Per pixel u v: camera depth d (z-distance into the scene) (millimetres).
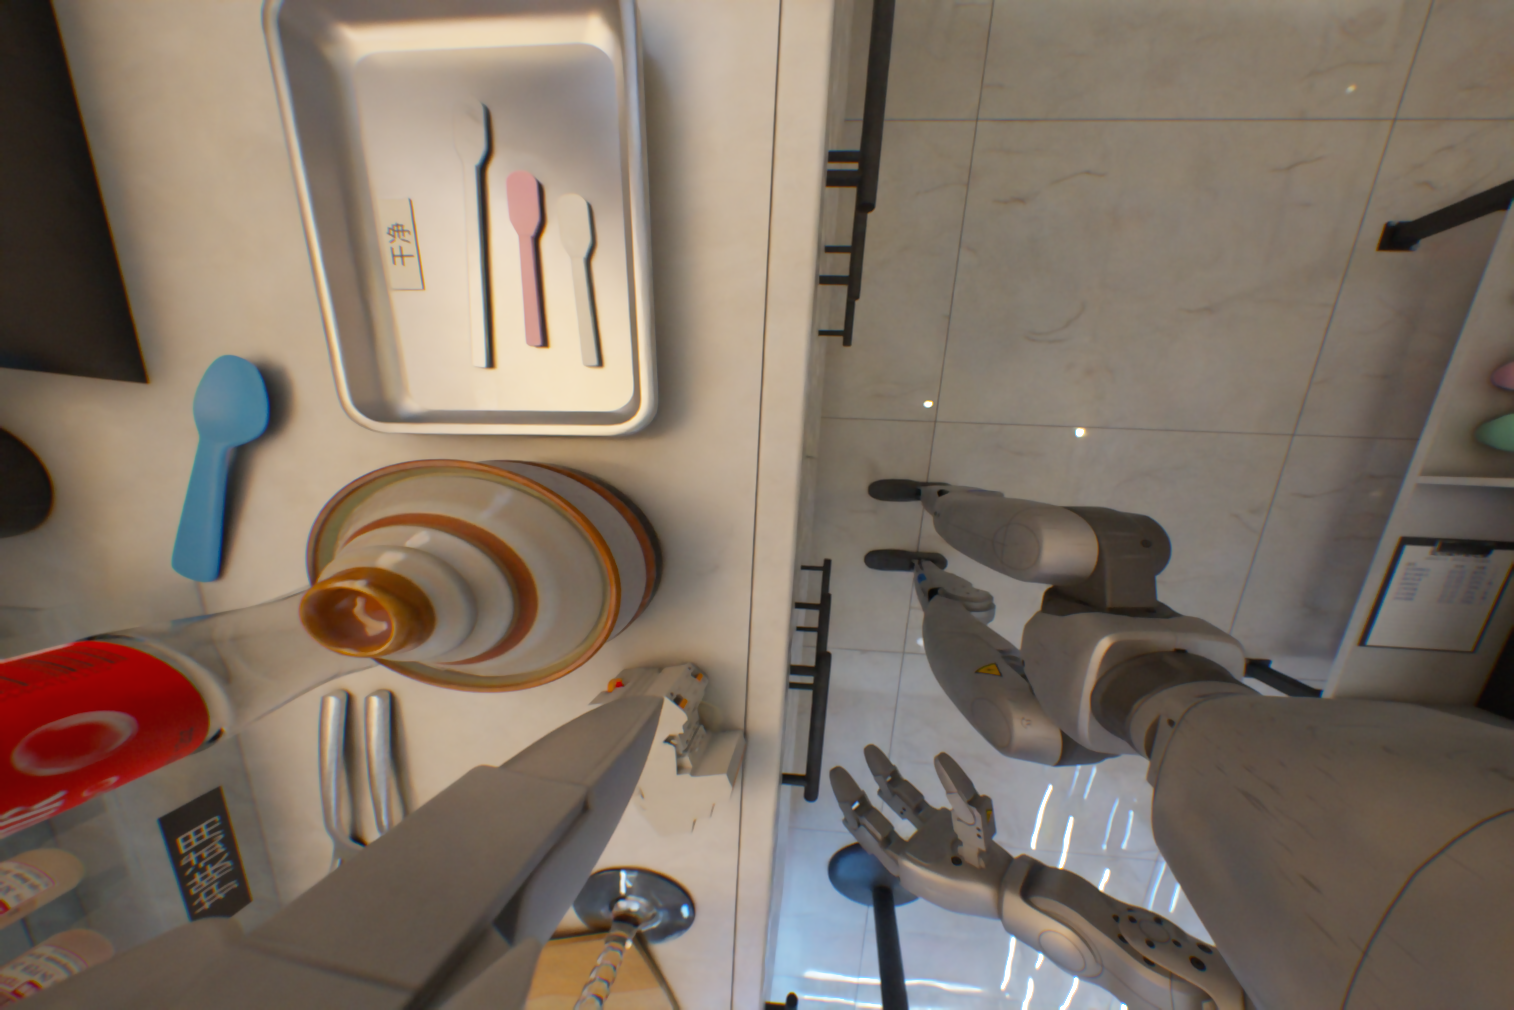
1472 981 106
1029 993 1341
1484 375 742
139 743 117
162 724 121
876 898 1183
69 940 207
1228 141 838
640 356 163
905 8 825
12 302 162
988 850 337
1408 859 122
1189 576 1027
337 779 229
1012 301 923
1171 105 831
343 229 168
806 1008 1417
